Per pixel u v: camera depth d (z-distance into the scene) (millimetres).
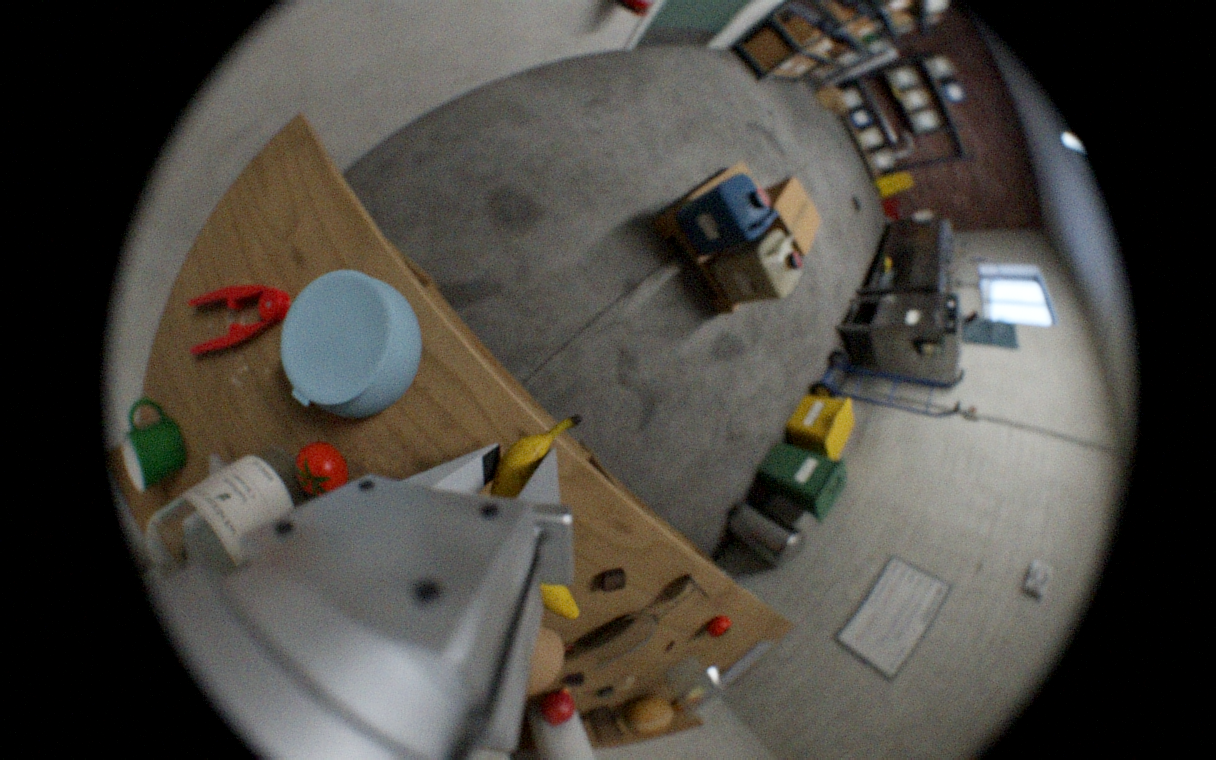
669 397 1365
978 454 810
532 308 1053
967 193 1263
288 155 90
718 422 1524
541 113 875
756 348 1561
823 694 620
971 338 1191
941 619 468
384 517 55
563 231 1042
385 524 52
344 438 187
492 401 244
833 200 1810
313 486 143
